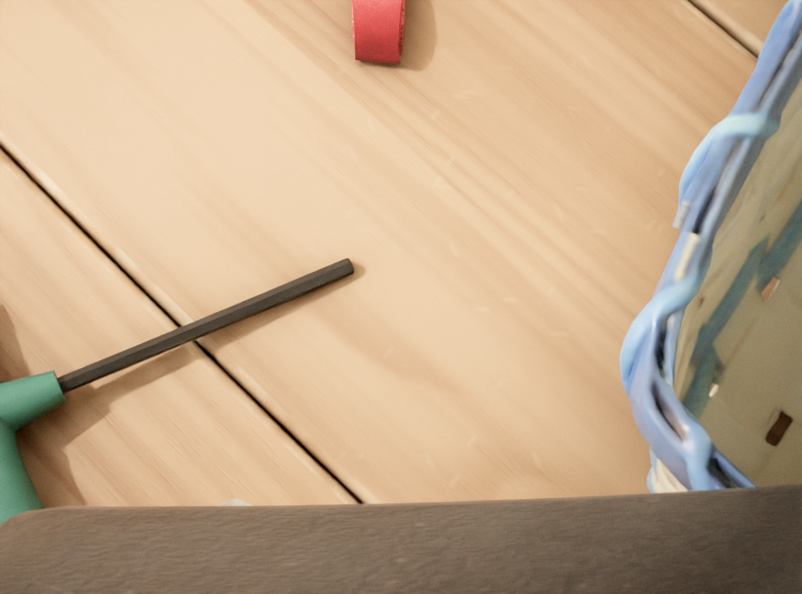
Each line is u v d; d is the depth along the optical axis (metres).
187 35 0.467
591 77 0.450
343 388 0.427
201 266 0.443
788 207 0.390
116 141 0.458
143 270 0.444
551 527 0.050
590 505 0.053
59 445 0.429
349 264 0.434
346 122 0.453
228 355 0.433
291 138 0.453
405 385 0.426
